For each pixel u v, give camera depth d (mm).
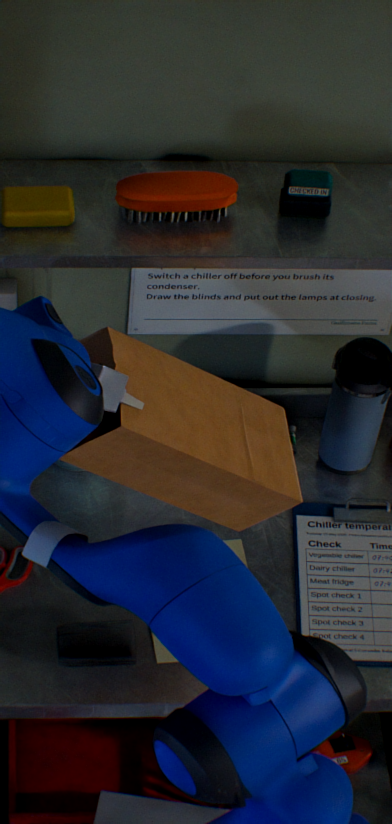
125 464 1980
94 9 1953
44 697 2170
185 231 2060
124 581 1554
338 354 2318
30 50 1997
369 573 2340
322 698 1572
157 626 1541
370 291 2379
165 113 2093
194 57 2022
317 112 2106
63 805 2780
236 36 1999
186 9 1961
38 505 1657
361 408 2332
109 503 2405
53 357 1634
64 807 2777
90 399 1629
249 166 2157
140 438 1924
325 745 2867
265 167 2158
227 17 1974
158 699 2180
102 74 2035
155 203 2036
